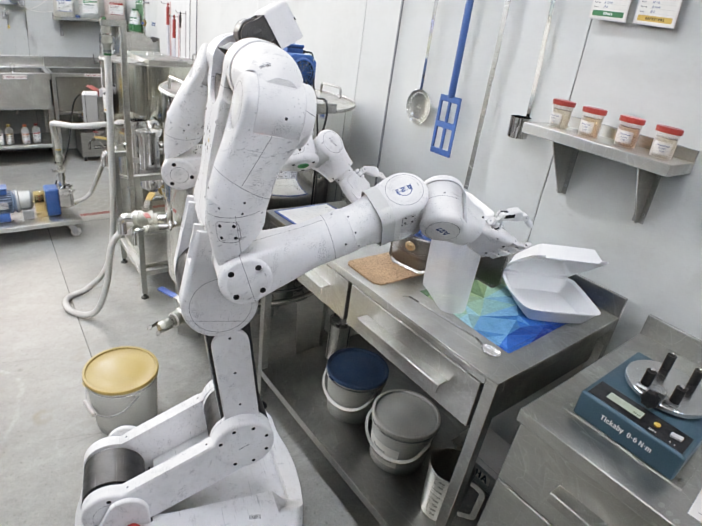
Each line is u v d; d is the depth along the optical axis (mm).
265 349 1896
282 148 667
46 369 2056
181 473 1120
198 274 900
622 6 1135
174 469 1106
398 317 1171
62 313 2440
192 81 1012
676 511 729
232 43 813
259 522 1165
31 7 4322
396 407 1564
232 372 1080
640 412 852
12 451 1649
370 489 1480
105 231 3368
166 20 3761
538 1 1338
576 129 1296
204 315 946
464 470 1073
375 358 1789
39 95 4227
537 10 1347
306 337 2305
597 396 883
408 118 1854
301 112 651
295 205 1772
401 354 1135
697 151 1076
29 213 3069
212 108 855
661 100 1130
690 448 779
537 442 926
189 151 1147
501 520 1038
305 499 1662
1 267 2754
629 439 833
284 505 1267
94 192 4013
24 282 2647
